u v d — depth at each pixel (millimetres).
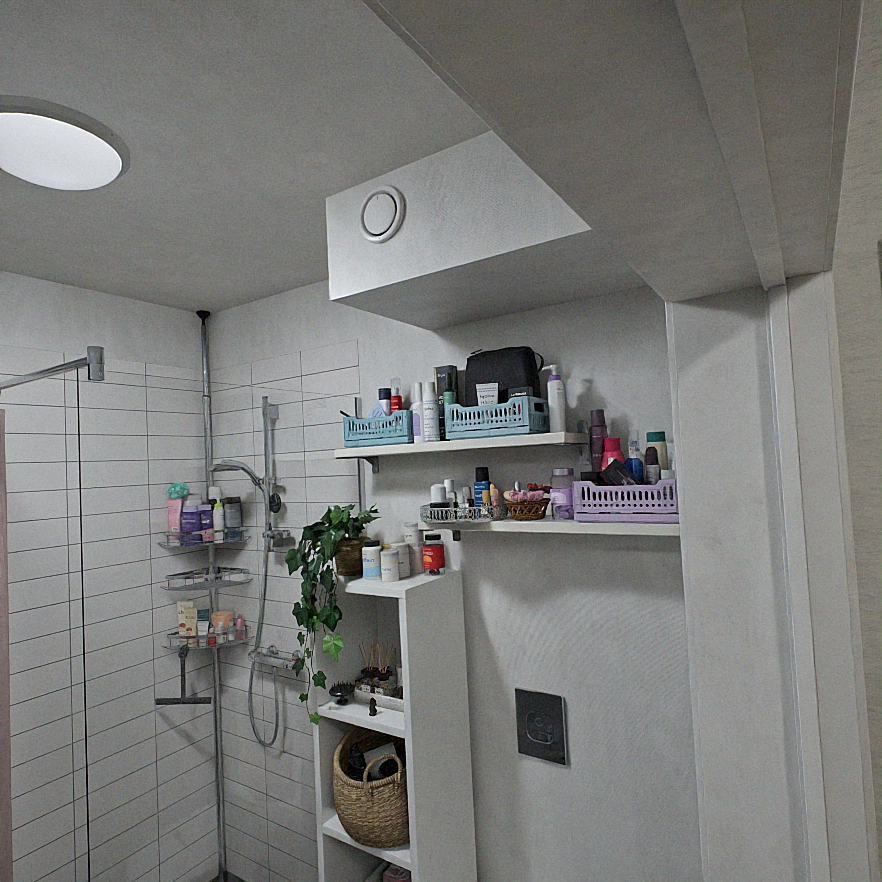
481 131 1261
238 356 2476
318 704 1745
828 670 772
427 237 1351
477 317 1780
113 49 968
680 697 1479
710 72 340
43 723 1957
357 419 1851
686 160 464
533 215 1201
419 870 1535
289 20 924
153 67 1015
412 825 1541
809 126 424
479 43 323
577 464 1636
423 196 1358
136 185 1420
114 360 2235
